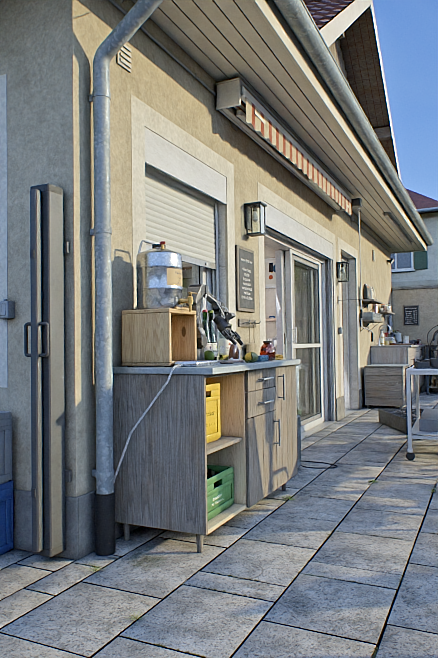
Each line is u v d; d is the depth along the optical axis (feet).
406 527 9.599
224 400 9.945
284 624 6.364
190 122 11.996
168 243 11.581
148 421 8.842
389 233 31.959
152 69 10.661
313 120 15.595
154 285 9.148
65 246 8.496
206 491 8.413
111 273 8.752
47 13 8.825
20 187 9.005
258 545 8.843
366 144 18.332
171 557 8.397
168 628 6.288
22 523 8.799
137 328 9.160
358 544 8.827
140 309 9.292
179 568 7.979
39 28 8.891
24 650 5.878
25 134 8.977
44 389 8.205
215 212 13.696
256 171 15.412
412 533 9.295
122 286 9.603
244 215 14.562
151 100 10.600
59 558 8.419
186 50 11.792
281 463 11.252
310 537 9.170
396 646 5.850
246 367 9.501
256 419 10.109
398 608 6.678
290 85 13.461
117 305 9.459
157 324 8.997
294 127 16.080
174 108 11.386
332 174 20.616
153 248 9.381
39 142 8.846
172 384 8.667
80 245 8.634
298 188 18.864
